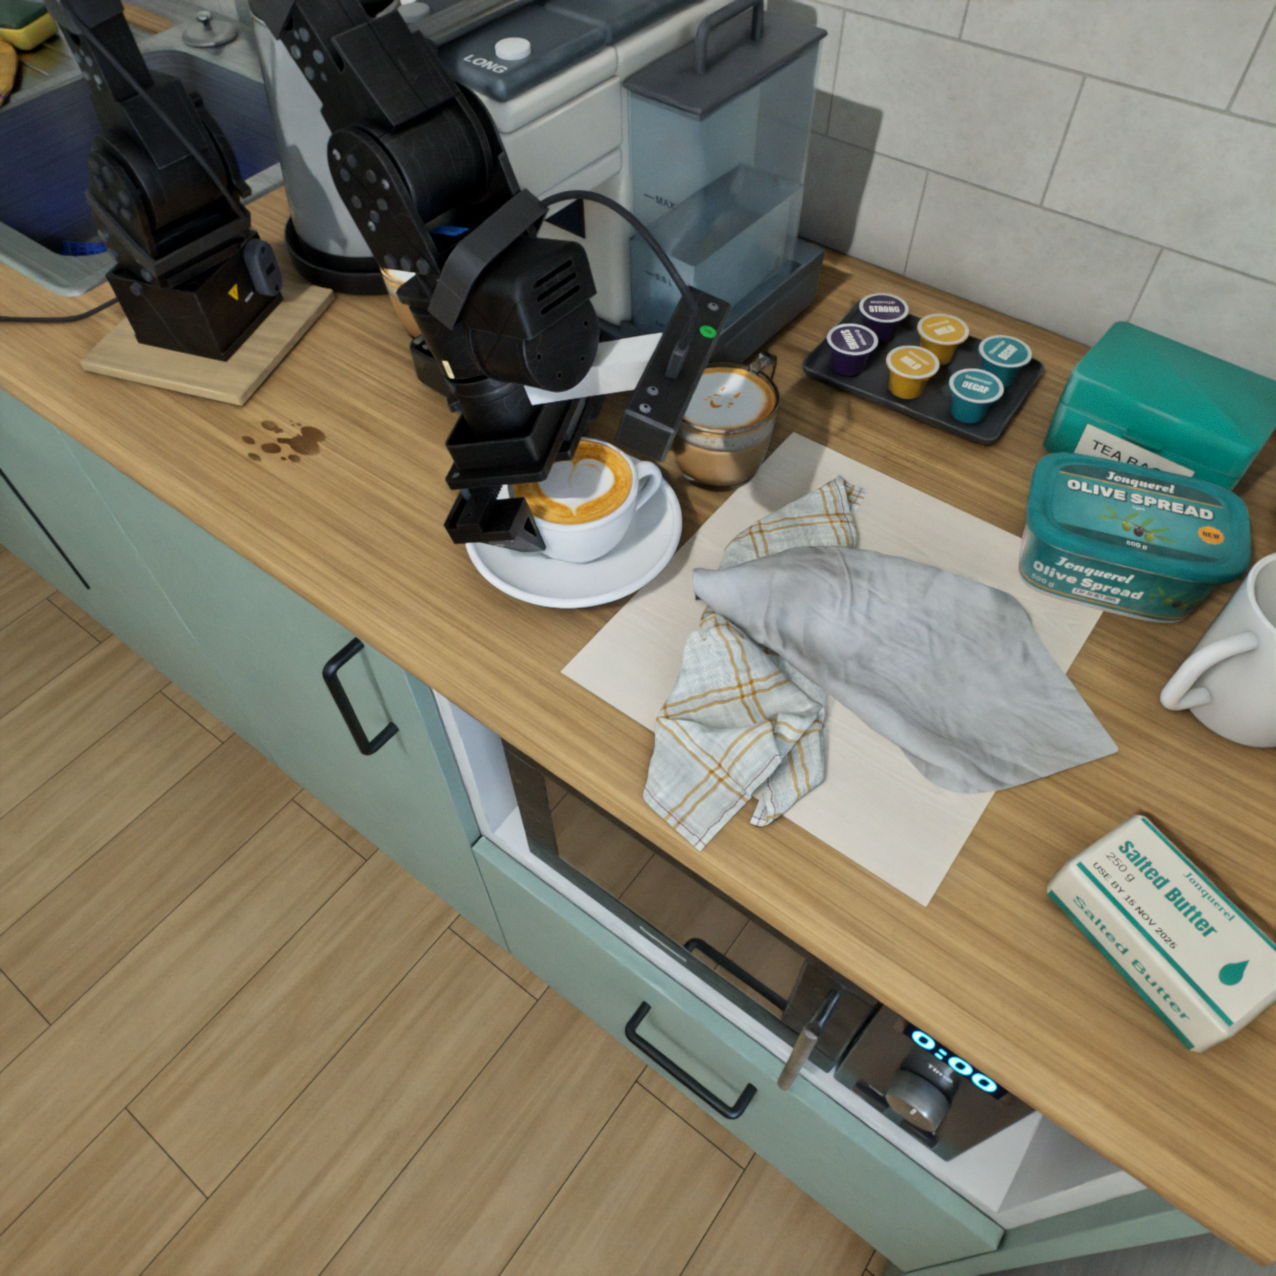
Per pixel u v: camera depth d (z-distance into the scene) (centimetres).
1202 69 64.5
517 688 62.1
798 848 55.3
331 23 47.0
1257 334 73.3
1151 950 47.6
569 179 63.2
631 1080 131.4
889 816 56.3
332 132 50.8
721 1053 90.7
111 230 73.5
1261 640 53.0
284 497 72.8
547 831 85.9
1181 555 59.9
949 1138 73.5
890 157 82.0
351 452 75.6
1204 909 48.7
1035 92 71.7
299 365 82.2
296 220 86.5
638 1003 98.6
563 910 94.7
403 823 112.6
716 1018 88.4
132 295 78.1
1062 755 58.5
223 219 76.5
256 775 160.4
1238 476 65.5
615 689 61.9
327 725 102.6
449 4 61.3
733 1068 91.8
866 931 52.3
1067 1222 66.0
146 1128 128.7
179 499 73.6
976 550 68.5
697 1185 123.8
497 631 64.9
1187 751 58.7
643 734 59.9
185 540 87.6
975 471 73.4
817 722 58.9
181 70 121.9
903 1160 81.3
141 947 143.4
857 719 60.3
